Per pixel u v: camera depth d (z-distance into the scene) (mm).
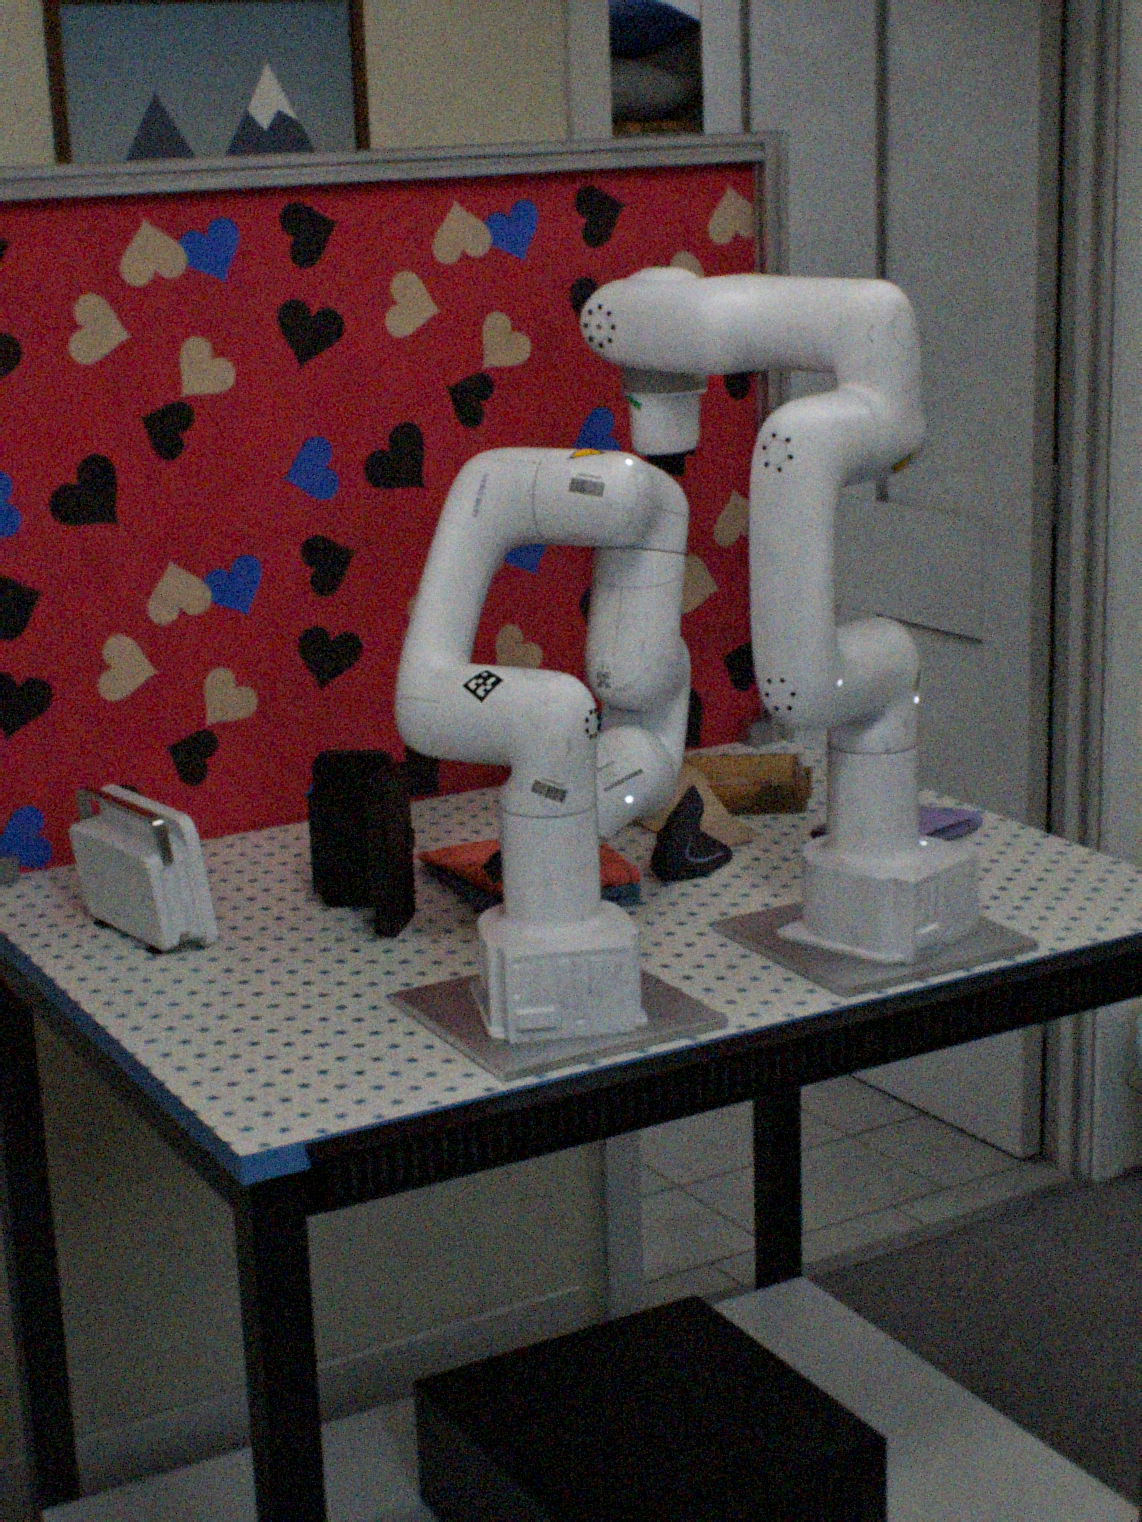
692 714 2818
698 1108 1953
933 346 3714
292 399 2492
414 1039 1999
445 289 2549
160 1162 2951
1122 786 3617
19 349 2344
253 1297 1848
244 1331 1880
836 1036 2006
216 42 2687
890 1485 2562
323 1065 1952
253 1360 1872
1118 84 3351
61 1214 2899
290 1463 1883
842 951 2133
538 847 1962
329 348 2500
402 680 1993
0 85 2581
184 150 2695
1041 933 2195
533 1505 2311
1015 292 3524
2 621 2394
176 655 2491
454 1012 2028
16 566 2389
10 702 2416
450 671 1983
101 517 2420
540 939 1971
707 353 2072
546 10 2886
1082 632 3573
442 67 2834
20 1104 2457
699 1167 3872
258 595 2521
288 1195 1830
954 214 3625
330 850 2311
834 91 3807
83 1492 2982
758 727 2833
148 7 2641
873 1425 2677
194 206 2398
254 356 2462
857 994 2063
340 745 2605
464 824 2575
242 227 2427
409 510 2584
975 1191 3758
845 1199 3745
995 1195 3742
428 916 2294
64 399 2376
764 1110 2950
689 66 4444
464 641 2028
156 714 2494
